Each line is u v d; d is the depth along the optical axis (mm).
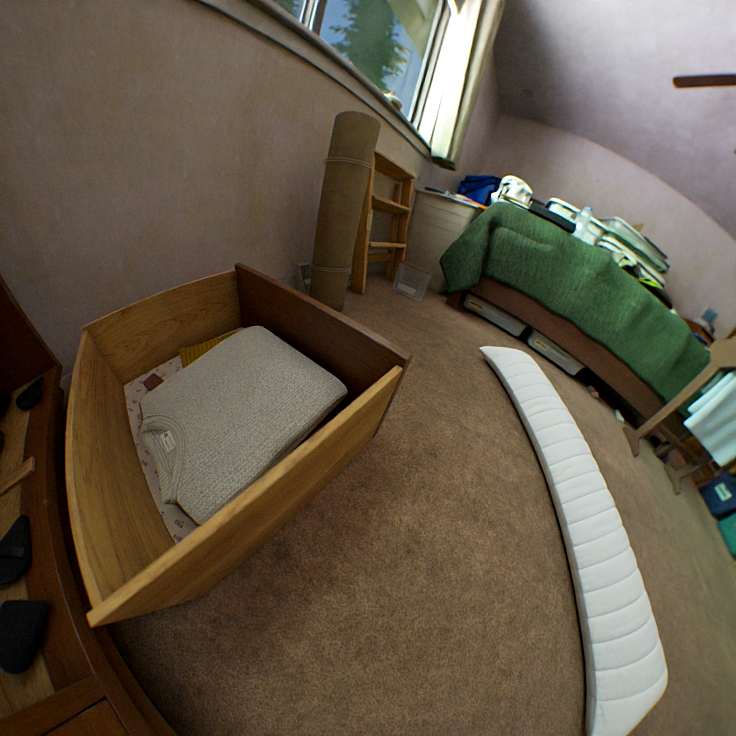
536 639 125
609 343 626
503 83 656
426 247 1093
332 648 136
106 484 117
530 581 212
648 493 351
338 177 428
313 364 369
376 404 274
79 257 154
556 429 408
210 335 500
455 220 907
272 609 162
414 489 349
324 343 365
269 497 154
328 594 196
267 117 274
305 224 648
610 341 620
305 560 228
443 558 256
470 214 846
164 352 395
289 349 384
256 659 101
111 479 131
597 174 912
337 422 202
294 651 123
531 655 105
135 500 157
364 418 264
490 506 335
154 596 63
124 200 176
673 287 840
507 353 650
